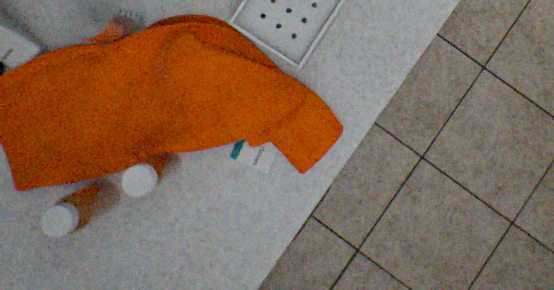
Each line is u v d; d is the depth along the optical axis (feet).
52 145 2.177
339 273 5.063
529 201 5.152
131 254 2.166
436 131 5.206
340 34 2.265
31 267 2.156
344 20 2.271
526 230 5.125
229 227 2.181
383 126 5.204
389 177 5.156
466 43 5.294
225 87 2.140
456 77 5.260
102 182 2.192
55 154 2.166
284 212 2.190
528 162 5.188
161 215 2.182
